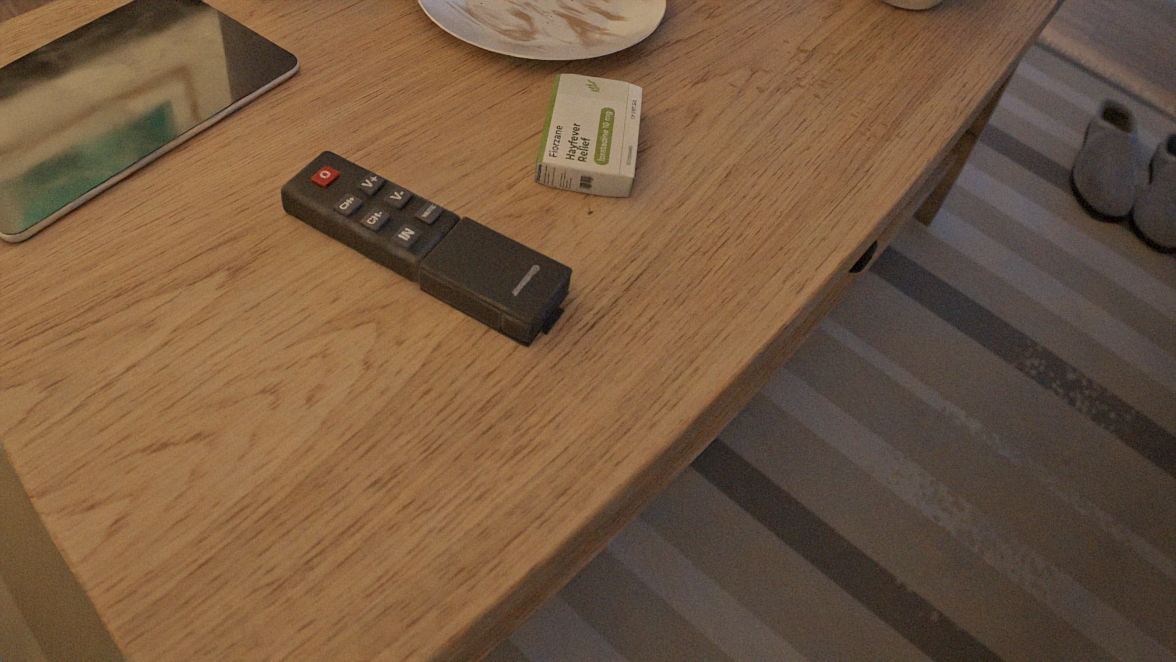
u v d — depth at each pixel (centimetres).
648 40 68.1
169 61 64.0
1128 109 121.1
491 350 45.7
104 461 40.0
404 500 39.0
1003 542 74.9
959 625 68.8
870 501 79.9
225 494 39.0
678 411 42.7
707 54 66.7
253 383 43.9
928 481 81.1
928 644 67.8
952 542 75.4
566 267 47.3
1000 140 123.6
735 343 45.9
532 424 42.3
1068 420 85.2
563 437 41.7
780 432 86.8
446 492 39.4
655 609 72.7
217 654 33.1
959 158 101.5
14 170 54.7
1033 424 85.3
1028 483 79.7
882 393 89.9
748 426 87.5
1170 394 86.4
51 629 69.6
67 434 41.0
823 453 84.6
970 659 66.1
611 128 56.5
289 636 33.9
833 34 69.4
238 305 47.8
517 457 40.8
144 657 32.7
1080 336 94.2
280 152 57.6
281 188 52.2
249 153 57.5
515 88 63.1
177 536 37.2
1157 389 87.1
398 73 64.3
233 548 36.9
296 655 33.2
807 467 83.4
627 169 53.6
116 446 40.7
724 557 76.3
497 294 45.9
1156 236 103.3
